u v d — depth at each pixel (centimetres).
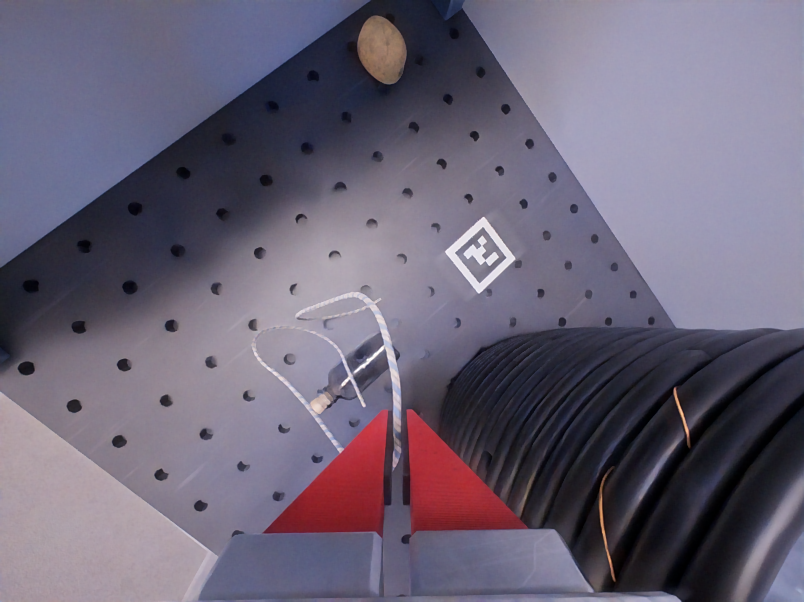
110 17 16.4
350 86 29.0
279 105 27.7
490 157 32.6
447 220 31.9
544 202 34.4
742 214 25.4
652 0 20.7
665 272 35.0
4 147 17.6
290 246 28.4
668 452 10.0
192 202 26.5
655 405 11.9
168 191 26.0
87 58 17.1
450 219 31.9
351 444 8.1
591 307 36.5
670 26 20.9
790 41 17.7
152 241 25.9
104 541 72.7
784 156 21.2
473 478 6.7
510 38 29.6
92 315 25.2
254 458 28.6
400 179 30.5
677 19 20.4
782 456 7.8
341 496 6.2
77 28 15.8
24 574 58.6
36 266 24.2
